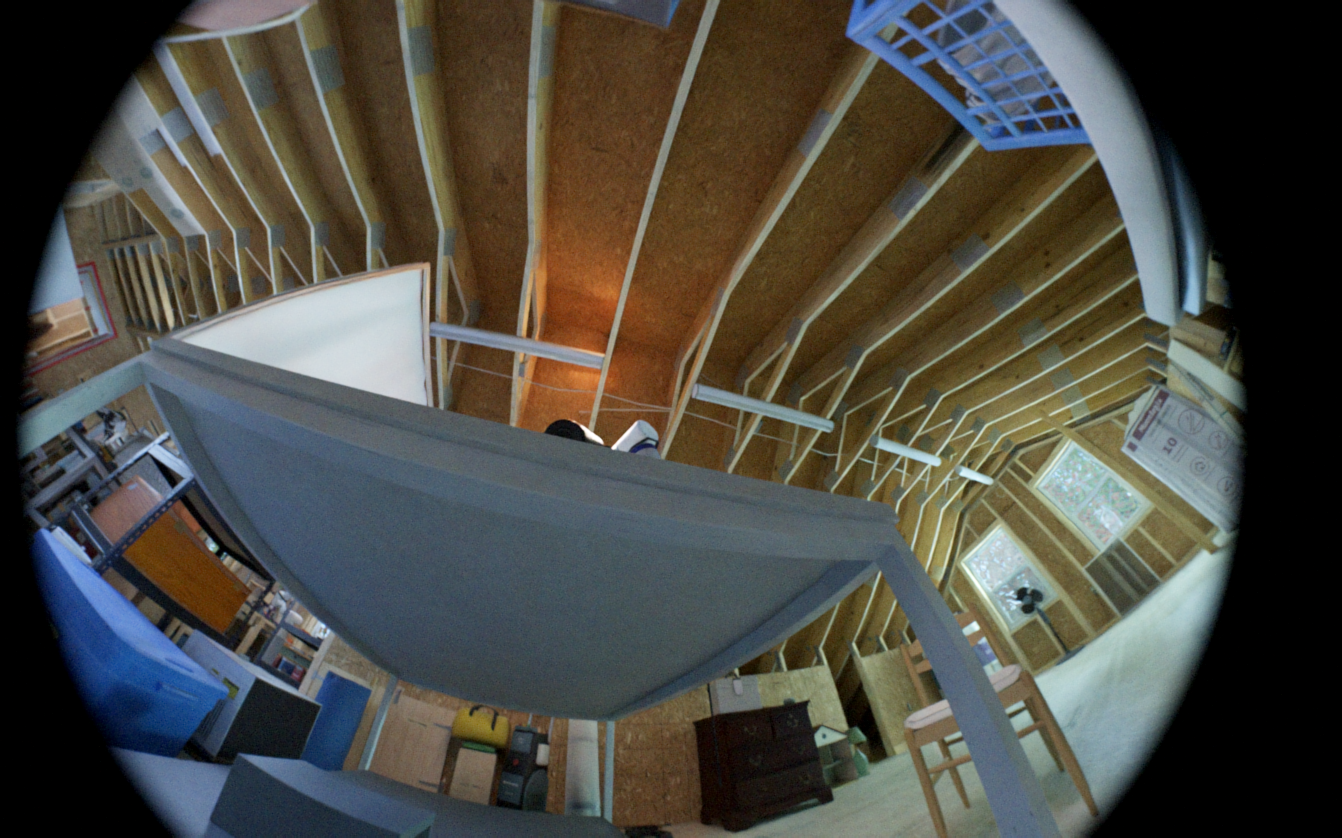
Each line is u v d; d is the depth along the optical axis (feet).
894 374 6.933
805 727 4.927
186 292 4.880
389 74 2.339
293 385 0.758
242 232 3.943
